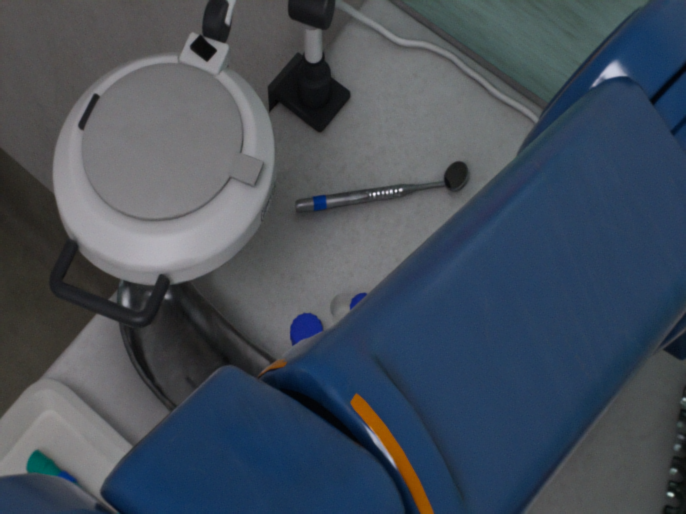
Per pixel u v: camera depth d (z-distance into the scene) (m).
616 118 0.538
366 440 0.412
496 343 0.458
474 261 0.468
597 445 1.141
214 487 0.398
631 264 0.508
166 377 1.178
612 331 0.489
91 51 1.919
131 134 0.977
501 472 0.437
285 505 0.389
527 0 1.269
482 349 0.454
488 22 1.321
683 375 1.173
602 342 0.484
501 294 0.468
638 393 1.165
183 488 0.401
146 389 1.174
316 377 0.418
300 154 1.298
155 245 0.941
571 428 0.463
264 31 1.601
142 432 1.153
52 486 0.405
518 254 0.480
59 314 2.317
